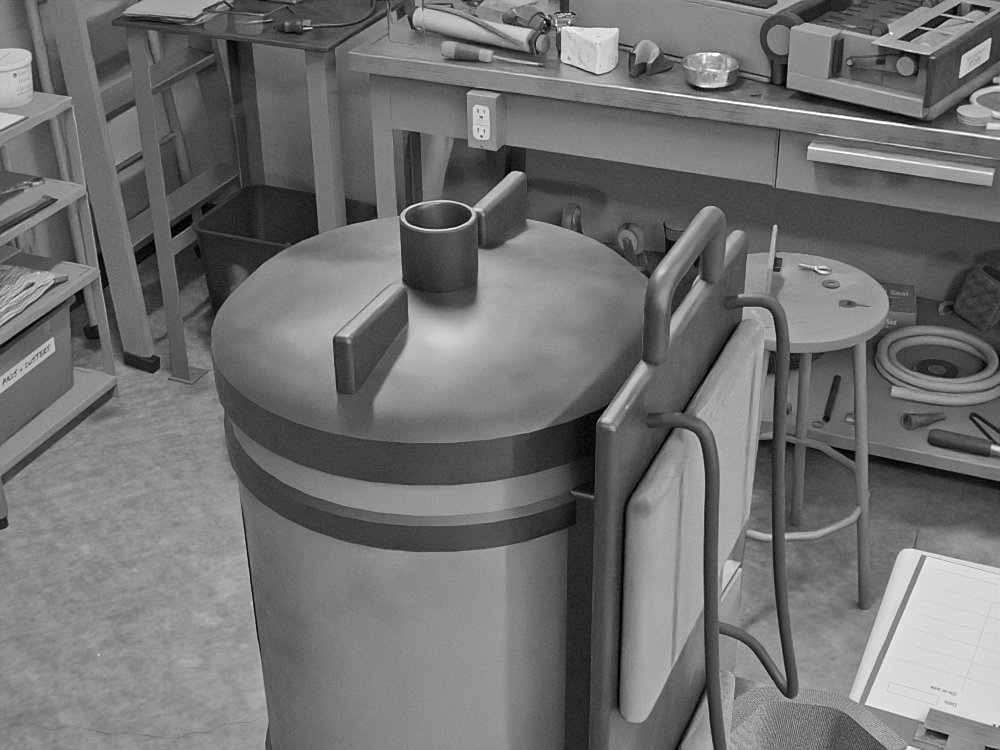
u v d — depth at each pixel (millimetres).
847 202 3522
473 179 3902
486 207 910
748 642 1056
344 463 791
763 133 2743
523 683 874
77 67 3366
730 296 886
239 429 860
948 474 3242
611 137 2869
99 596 2921
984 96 2718
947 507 3137
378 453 781
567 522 826
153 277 4110
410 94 3001
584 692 889
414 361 807
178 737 2586
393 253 903
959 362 3254
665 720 960
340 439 784
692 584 869
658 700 930
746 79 2808
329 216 3223
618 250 3753
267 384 811
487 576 828
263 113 4068
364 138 3976
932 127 2589
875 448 2992
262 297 880
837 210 3541
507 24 3115
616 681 823
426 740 887
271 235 3724
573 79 2819
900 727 1537
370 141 3973
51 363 3383
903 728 1536
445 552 817
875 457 3303
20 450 3262
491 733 887
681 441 807
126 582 2958
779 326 880
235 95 3639
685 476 801
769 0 2751
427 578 826
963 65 2614
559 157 3771
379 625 849
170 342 3586
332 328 836
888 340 3249
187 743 2573
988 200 2625
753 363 909
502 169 3853
